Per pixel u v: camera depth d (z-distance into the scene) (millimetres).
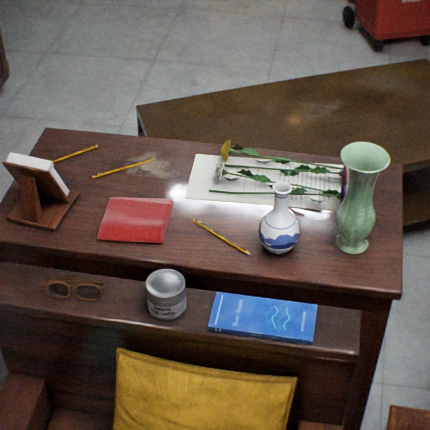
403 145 2484
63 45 3940
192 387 1476
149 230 1643
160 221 1680
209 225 1684
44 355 1659
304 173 1812
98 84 3632
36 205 1661
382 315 1594
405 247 2748
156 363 1523
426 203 2685
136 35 3996
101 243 1648
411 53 3813
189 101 2701
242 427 1449
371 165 1509
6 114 3462
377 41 3783
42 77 3700
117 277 1686
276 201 1527
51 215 1703
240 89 2754
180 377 1491
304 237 1649
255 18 4115
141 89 3586
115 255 1621
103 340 1571
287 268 1580
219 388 1474
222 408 1457
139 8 4241
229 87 3582
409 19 3719
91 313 1524
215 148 1896
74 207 1740
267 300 1525
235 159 1858
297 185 1757
